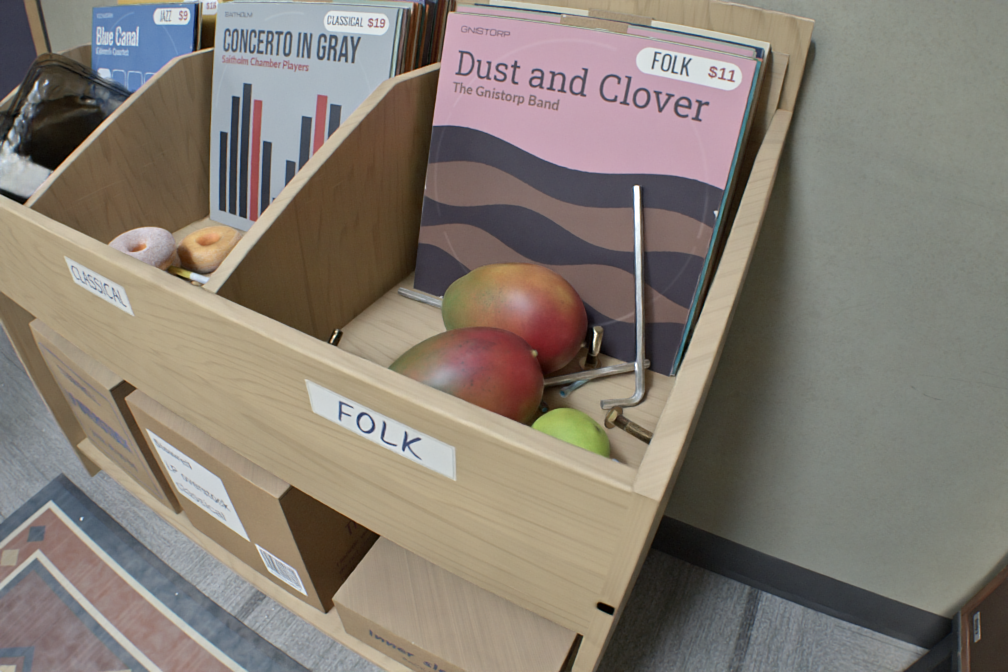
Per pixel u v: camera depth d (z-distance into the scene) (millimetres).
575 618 435
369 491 473
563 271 611
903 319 669
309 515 747
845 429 793
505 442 352
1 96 1229
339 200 563
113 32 817
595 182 567
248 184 772
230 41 711
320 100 677
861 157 598
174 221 792
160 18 758
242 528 820
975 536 770
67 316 646
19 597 906
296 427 474
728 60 477
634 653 952
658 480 324
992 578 791
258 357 441
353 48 634
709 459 947
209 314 445
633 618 1006
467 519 423
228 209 805
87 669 828
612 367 584
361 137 559
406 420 389
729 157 505
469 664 724
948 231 588
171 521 989
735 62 475
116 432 908
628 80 521
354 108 659
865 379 738
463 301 544
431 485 420
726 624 994
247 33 694
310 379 420
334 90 663
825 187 637
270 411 482
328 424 444
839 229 654
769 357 794
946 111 525
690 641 969
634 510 331
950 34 484
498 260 640
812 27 526
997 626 653
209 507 851
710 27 574
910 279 640
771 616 1005
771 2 556
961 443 710
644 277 576
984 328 620
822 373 766
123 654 862
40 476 1145
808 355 763
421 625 765
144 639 891
